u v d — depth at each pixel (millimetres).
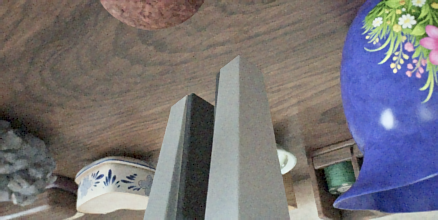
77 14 260
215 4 262
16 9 252
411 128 212
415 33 221
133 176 422
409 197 270
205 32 285
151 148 440
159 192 85
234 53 308
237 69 88
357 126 241
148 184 434
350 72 248
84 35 277
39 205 465
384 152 218
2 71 303
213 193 71
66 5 253
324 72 342
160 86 338
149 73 321
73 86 327
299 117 409
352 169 468
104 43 286
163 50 298
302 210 581
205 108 100
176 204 82
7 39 274
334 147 470
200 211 83
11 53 287
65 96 339
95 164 420
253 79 90
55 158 440
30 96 334
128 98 350
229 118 80
